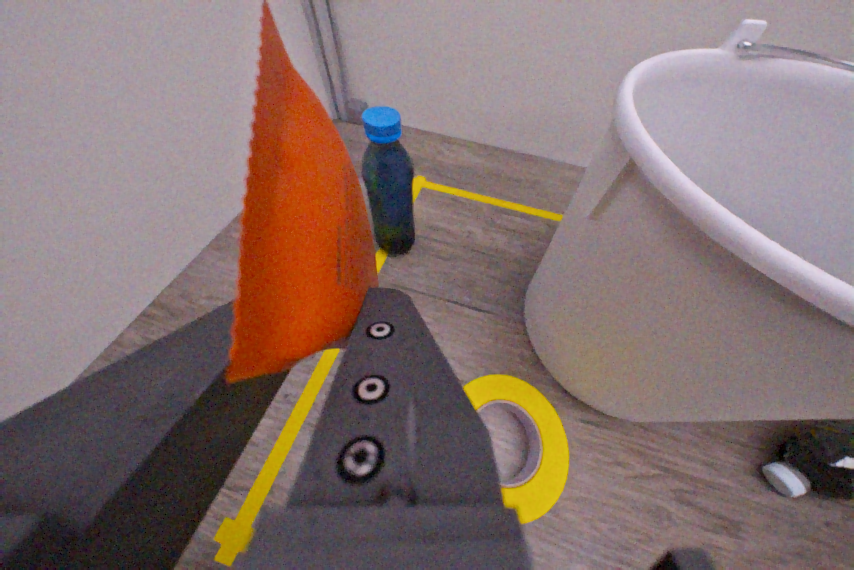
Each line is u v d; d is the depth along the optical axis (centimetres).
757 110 27.9
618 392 27.7
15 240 25.8
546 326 33.1
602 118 53.2
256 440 30.8
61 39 25.2
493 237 49.1
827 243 28.5
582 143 57.9
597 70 47.7
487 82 53.8
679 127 30.2
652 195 16.4
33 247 27.0
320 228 6.8
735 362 16.7
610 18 42.3
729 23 39.3
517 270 45.6
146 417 5.3
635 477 31.3
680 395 22.3
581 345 27.7
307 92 7.3
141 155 33.0
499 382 32.3
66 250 29.2
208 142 40.0
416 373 6.6
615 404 30.2
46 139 25.9
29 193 25.8
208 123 39.3
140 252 35.7
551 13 43.6
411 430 5.3
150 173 34.4
